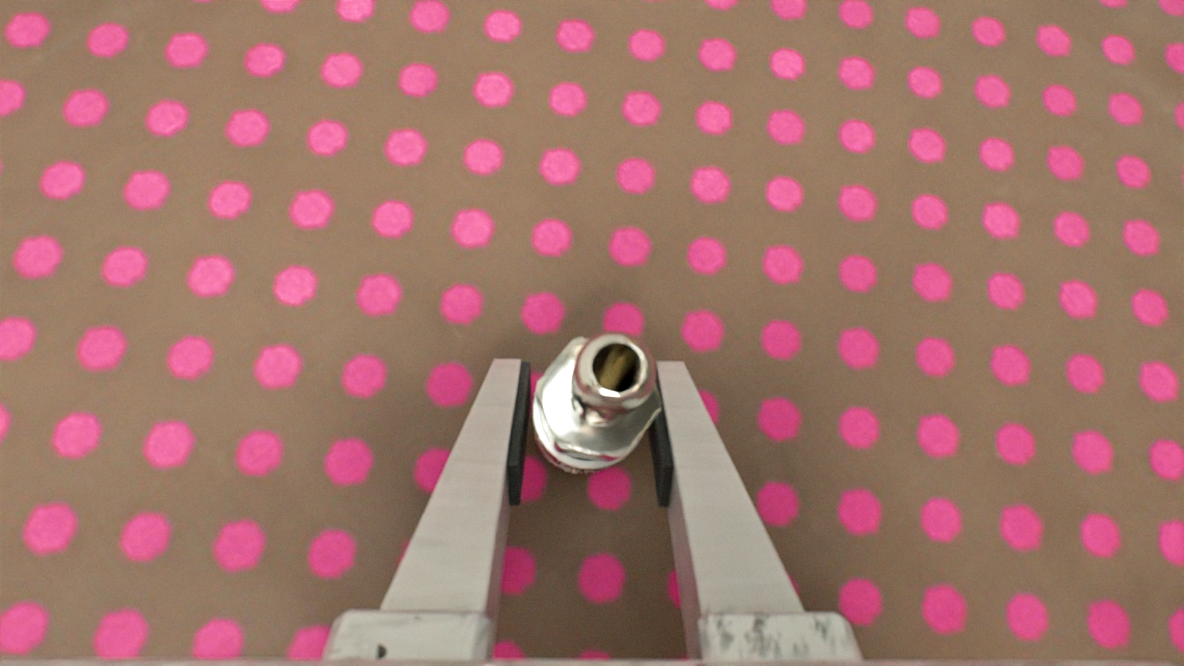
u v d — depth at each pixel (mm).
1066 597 169
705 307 180
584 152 189
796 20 205
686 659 158
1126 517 175
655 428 128
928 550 169
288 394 166
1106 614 168
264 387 166
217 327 169
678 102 195
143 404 163
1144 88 209
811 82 200
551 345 174
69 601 151
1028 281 190
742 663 66
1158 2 218
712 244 185
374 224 178
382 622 85
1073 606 168
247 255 174
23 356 163
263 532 158
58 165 176
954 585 167
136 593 152
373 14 194
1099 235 195
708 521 104
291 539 158
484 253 179
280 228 176
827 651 83
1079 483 176
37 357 163
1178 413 183
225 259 173
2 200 172
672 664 65
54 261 169
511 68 193
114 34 186
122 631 150
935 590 167
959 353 183
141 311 168
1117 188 199
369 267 175
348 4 194
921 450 175
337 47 191
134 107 181
